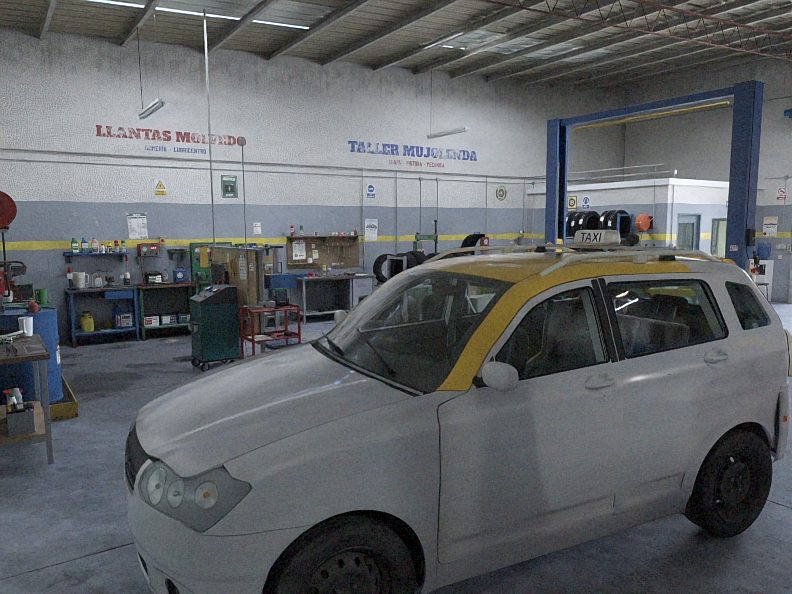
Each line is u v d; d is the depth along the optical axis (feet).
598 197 44.189
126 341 32.222
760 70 46.067
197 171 34.989
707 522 11.159
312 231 39.405
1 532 11.935
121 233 33.057
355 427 8.028
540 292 9.715
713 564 10.615
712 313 11.277
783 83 44.830
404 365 9.875
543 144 50.366
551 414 9.217
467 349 9.012
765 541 11.372
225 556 7.400
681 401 10.462
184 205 34.767
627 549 11.128
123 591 9.957
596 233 12.782
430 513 8.494
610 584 10.046
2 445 14.809
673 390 10.359
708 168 49.895
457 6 29.774
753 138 25.091
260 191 37.199
